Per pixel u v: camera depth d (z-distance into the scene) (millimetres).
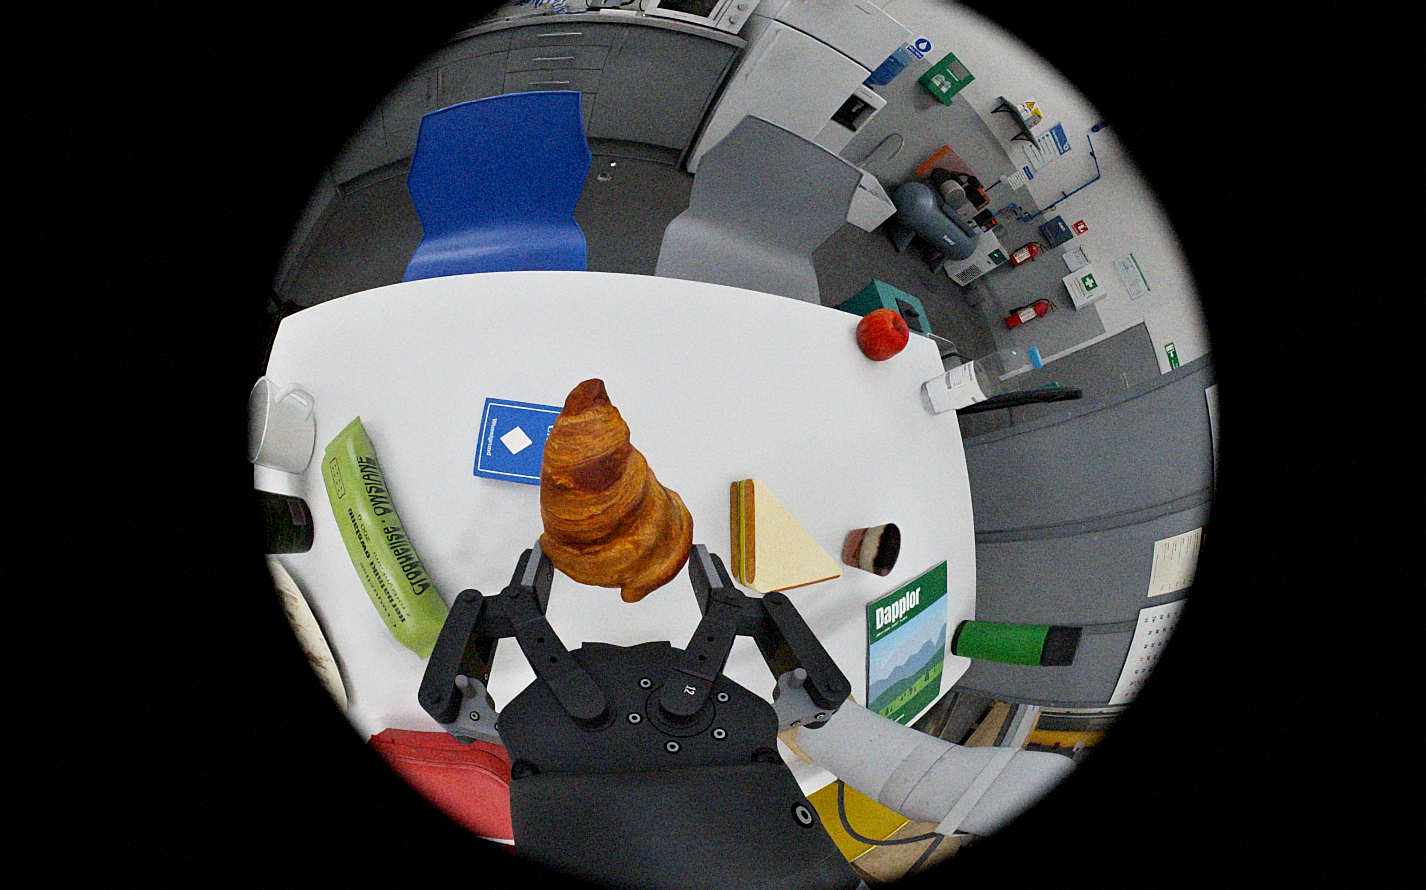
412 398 190
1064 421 490
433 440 195
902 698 327
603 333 288
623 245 1154
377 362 171
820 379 392
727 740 57
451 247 441
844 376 414
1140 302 948
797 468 345
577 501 102
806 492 343
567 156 411
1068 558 440
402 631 106
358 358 157
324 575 87
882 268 2017
